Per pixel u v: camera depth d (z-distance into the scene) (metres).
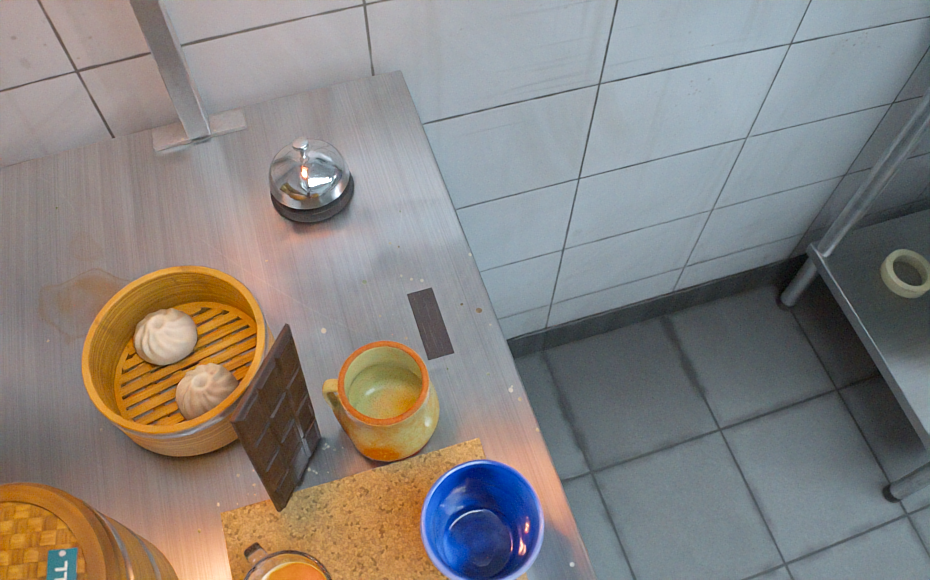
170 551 0.567
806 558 1.441
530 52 0.896
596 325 1.644
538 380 1.637
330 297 0.681
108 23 0.688
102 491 0.591
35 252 0.707
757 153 1.252
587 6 0.859
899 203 1.617
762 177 1.328
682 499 1.504
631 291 1.569
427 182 0.747
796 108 1.171
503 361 0.649
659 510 1.494
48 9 0.654
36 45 0.681
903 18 1.050
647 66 0.980
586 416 1.595
